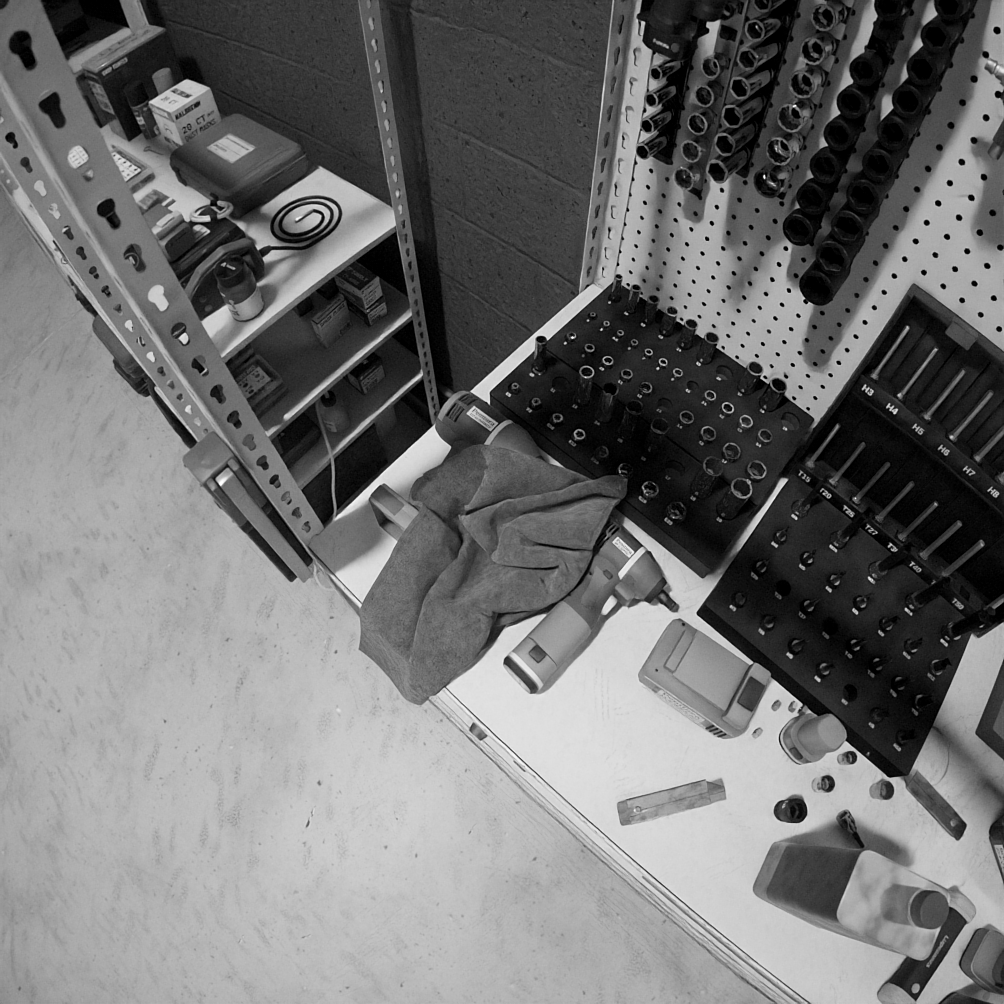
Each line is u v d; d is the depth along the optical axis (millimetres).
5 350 2266
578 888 1425
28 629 1712
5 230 2692
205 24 1270
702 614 690
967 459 582
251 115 1470
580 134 823
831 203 566
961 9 288
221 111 1576
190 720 1607
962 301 525
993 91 362
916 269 541
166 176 1300
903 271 554
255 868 1436
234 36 1229
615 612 705
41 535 1863
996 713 602
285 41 1119
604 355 824
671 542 717
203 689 1648
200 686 1651
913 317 569
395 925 1384
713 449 759
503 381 805
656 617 702
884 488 709
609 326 856
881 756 591
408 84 986
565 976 1326
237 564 1819
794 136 517
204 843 1458
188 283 1014
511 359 866
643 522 735
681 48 469
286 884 1421
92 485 1948
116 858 1421
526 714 656
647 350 824
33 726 1573
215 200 1125
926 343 573
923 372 593
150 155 1354
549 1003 1295
